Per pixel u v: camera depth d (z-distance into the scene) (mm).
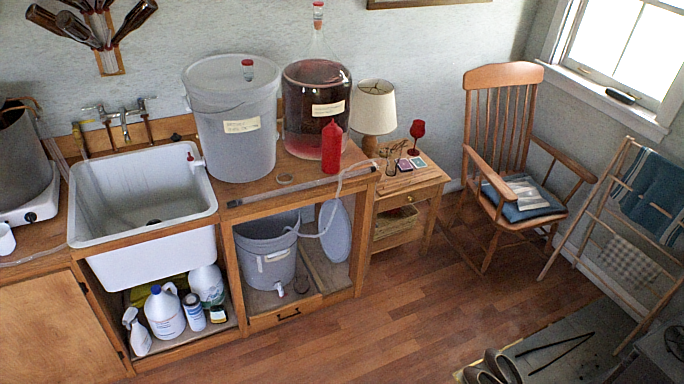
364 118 1985
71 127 1651
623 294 2297
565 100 2372
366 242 2027
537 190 2312
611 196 2043
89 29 1462
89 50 1519
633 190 1914
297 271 2252
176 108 1805
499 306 2299
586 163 2345
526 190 2308
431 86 2386
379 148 2367
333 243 2303
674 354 1287
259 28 1759
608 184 2249
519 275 2482
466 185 2456
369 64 2112
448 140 2731
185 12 1592
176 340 1917
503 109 2793
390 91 1952
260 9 1713
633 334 1975
